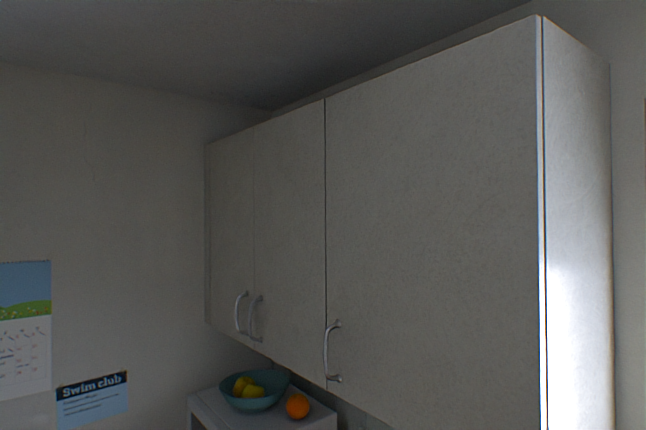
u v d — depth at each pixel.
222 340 1.624
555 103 0.597
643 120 0.718
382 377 0.800
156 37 1.042
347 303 0.886
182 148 1.533
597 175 0.705
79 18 0.941
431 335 0.705
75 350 1.304
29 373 1.224
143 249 1.439
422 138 0.722
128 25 0.976
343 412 1.371
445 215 0.682
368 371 0.832
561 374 0.596
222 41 1.068
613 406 0.742
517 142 0.584
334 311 0.923
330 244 0.936
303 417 1.286
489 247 0.618
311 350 0.996
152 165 1.463
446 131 0.681
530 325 0.568
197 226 1.565
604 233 0.724
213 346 1.600
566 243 0.615
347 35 1.038
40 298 1.244
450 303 0.674
